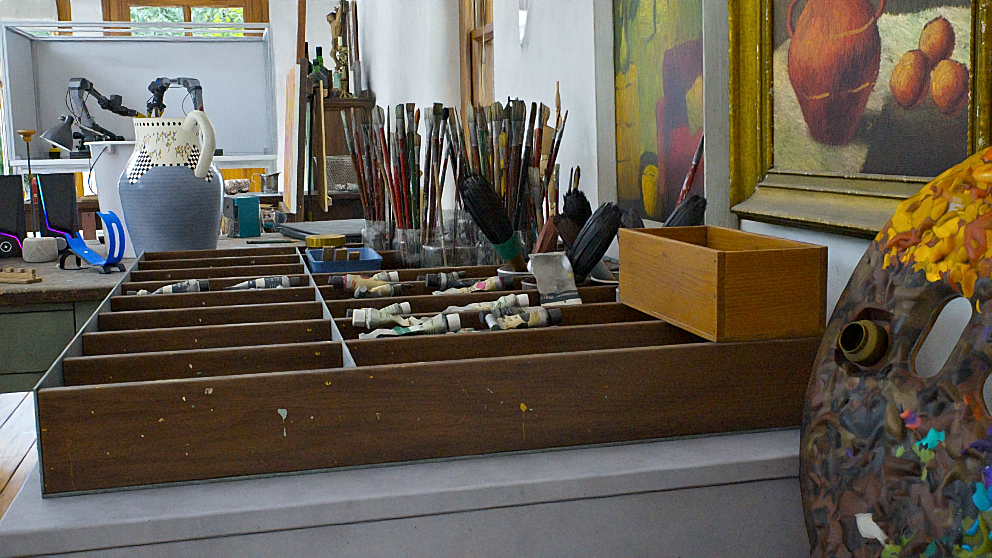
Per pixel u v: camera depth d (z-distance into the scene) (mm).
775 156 1436
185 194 2017
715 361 1066
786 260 1076
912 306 950
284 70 7581
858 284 1021
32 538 857
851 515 922
